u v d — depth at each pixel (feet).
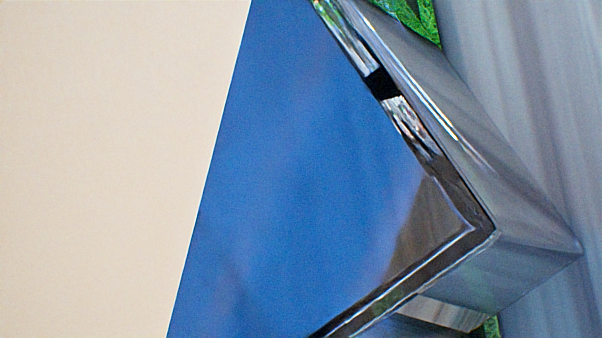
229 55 0.224
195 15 0.195
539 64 0.541
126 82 0.173
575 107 0.534
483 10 0.554
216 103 0.225
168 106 0.196
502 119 0.545
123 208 0.189
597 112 0.530
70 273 0.174
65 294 0.174
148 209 0.202
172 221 0.219
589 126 0.530
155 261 0.216
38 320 0.167
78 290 0.179
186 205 0.226
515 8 0.548
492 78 0.549
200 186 0.232
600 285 0.522
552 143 0.536
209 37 0.207
